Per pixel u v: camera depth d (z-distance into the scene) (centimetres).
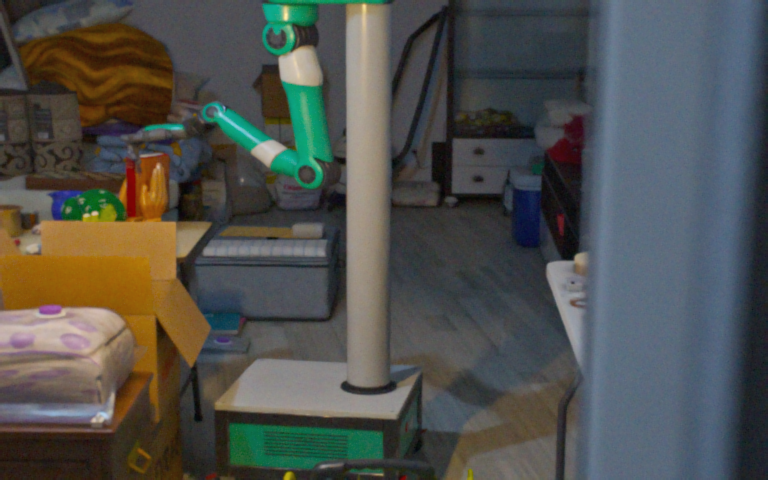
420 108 836.3
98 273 351.7
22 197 591.6
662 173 64.5
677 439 67.9
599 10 82.7
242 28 844.1
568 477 412.9
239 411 391.3
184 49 842.5
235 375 510.5
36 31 684.7
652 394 67.3
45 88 647.8
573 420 463.0
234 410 391.6
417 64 864.8
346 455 390.1
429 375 511.3
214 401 481.0
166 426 384.3
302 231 619.2
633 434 67.9
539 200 724.6
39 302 355.4
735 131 71.6
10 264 350.7
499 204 858.8
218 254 578.9
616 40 63.0
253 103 856.6
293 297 580.7
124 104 678.6
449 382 503.1
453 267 686.7
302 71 380.5
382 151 385.2
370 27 375.3
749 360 70.0
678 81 63.4
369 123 382.0
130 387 340.3
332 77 859.4
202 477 411.8
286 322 583.6
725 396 67.9
